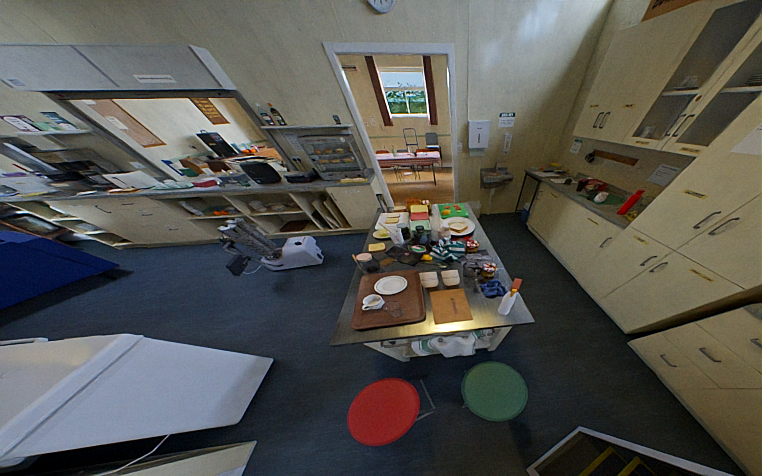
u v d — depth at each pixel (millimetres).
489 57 1866
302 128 2159
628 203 1469
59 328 1779
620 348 1565
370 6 1546
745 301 1119
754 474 945
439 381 1394
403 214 1590
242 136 4596
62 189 2170
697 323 1060
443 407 1261
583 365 1467
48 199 2061
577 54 1919
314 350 1585
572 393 1325
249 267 2433
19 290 1827
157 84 1648
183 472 852
